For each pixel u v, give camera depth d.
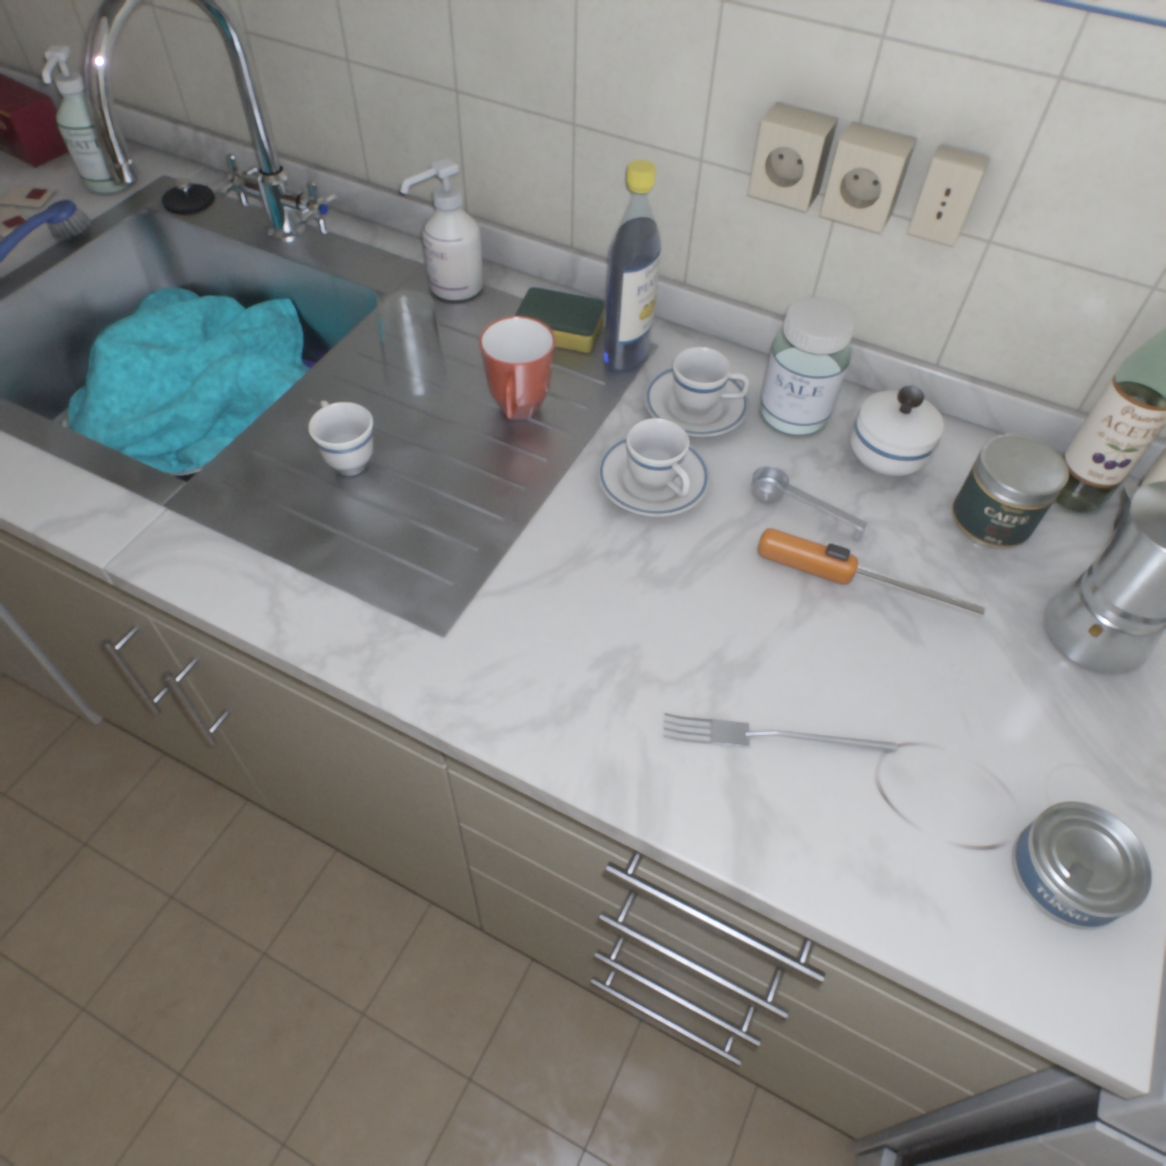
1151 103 0.722
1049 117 0.762
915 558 0.878
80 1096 1.359
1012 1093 0.856
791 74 0.834
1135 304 0.837
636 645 0.808
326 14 1.019
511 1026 1.434
